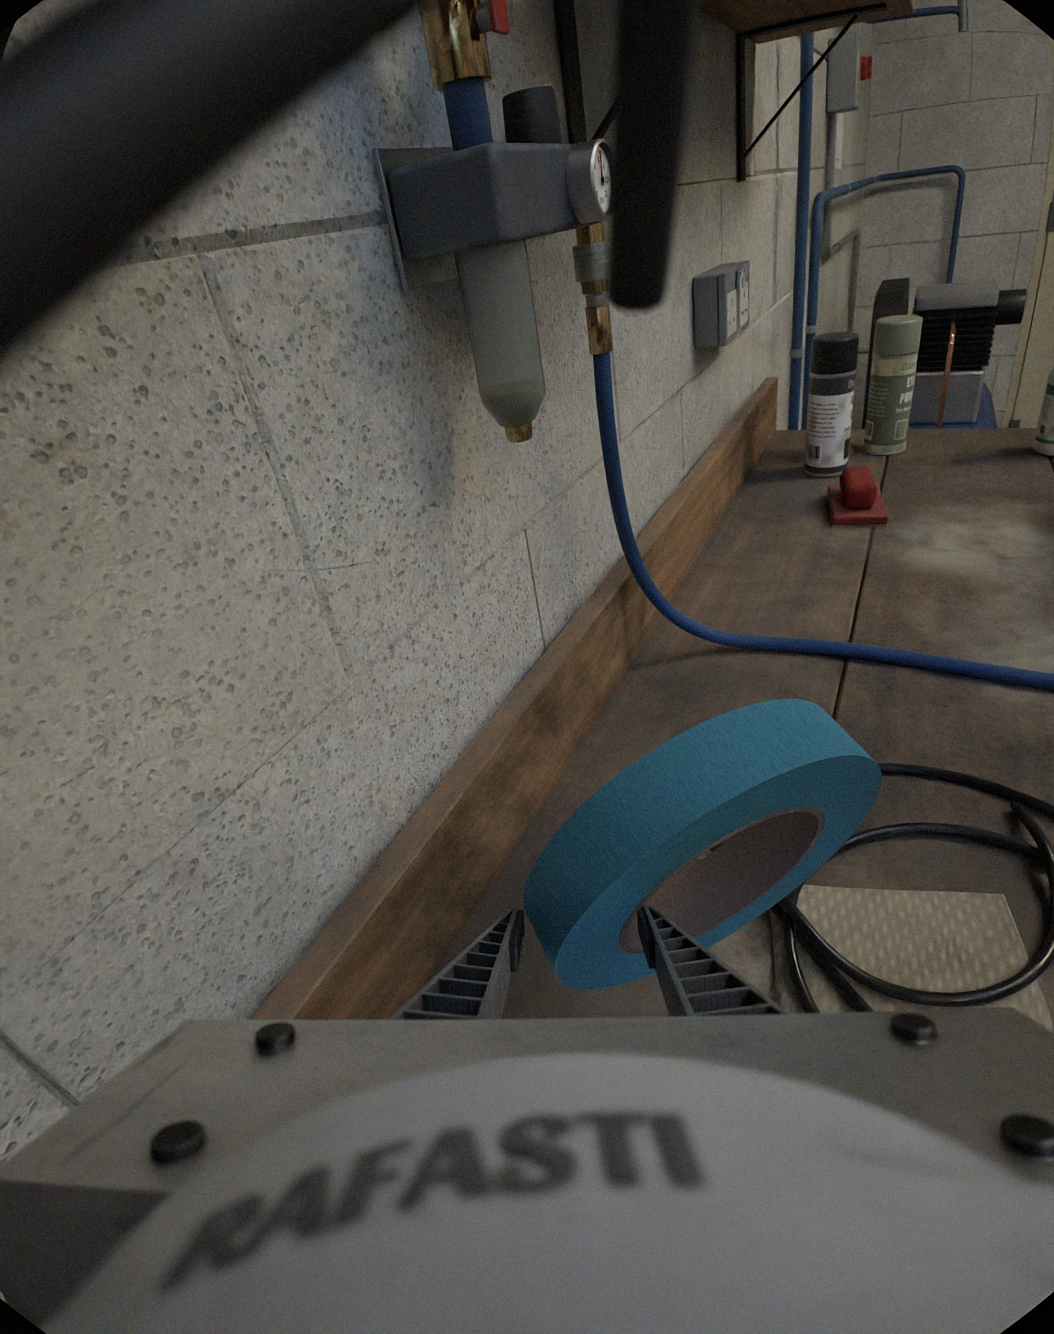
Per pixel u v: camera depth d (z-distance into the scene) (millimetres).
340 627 388
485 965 179
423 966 441
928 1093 83
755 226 1121
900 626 706
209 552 305
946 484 983
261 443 325
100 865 279
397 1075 94
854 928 433
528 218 364
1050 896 422
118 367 258
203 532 301
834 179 1861
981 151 2395
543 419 565
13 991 254
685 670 702
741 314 933
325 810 397
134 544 274
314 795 387
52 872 262
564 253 558
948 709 590
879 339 1036
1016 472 981
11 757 244
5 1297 70
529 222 365
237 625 324
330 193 336
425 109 387
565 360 585
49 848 260
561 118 522
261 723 346
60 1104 275
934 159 2471
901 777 535
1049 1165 67
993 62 2233
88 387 250
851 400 1016
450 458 459
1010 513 877
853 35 1490
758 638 703
